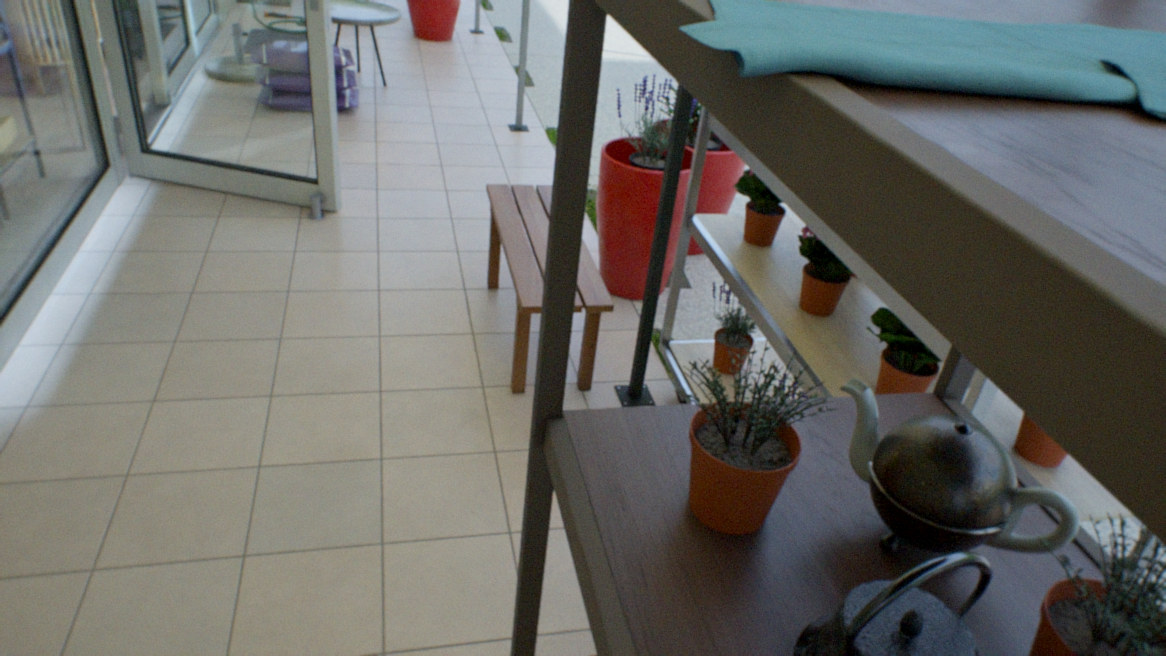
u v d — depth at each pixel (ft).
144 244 11.106
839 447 3.183
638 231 10.525
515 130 16.551
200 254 11.041
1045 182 0.956
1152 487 0.655
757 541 2.712
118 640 6.132
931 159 0.943
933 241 0.901
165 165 12.614
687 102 7.566
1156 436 0.650
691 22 1.575
